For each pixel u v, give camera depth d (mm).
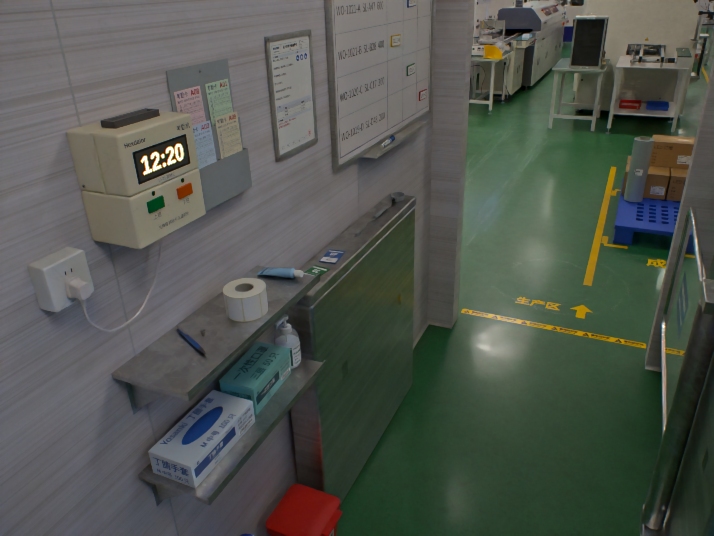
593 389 2797
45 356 1048
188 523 1534
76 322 1098
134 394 1260
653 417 2611
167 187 1090
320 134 1848
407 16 2317
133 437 1290
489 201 5146
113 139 969
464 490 2270
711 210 2522
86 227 1084
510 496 2238
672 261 2677
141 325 1257
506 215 4838
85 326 1119
